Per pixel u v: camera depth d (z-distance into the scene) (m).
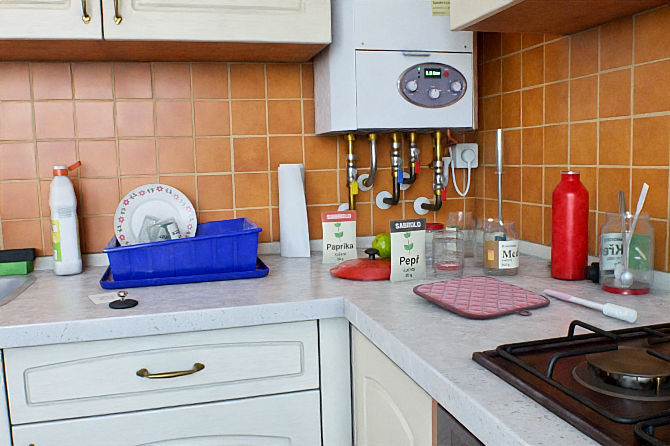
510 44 1.569
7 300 1.138
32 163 1.480
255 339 1.091
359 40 1.411
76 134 1.501
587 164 1.298
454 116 1.495
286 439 1.131
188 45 1.339
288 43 1.354
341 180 1.697
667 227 1.088
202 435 1.083
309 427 1.136
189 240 1.266
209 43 1.325
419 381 0.760
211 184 1.602
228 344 1.083
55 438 1.014
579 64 1.303
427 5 1.447
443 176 1.617
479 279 1.115
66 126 1.492
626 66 1.165
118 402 1.037
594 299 1.031
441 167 1.633
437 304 1.032
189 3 1.257
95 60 1.483
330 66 1.460
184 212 1.486
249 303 1.078
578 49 1.303
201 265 1.292
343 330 1.135
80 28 1.205
